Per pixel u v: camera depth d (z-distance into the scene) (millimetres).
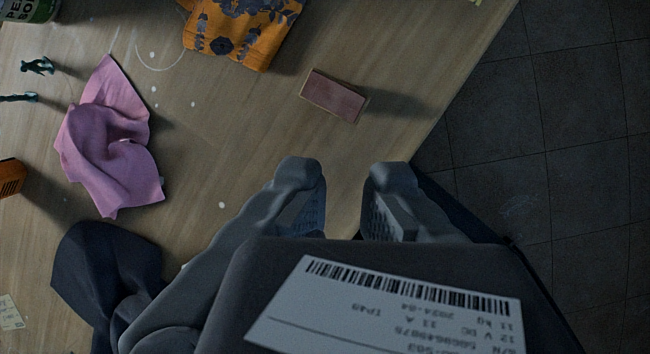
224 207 425
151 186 437
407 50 349
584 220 1185
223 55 388
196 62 396
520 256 1060
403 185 130
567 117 1132
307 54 370
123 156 425
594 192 1158
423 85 353
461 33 334
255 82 387
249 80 388
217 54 380
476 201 1260
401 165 135
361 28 353
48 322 562
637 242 1149
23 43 449
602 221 1169
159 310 74
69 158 411
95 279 468
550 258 1239
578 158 1150
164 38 399
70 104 442
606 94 1083
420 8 338
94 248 469
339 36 359
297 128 388
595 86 1088
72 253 498
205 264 90
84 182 430
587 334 1260
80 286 512
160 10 393
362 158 380
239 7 352
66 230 496
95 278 468
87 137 409
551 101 1135
